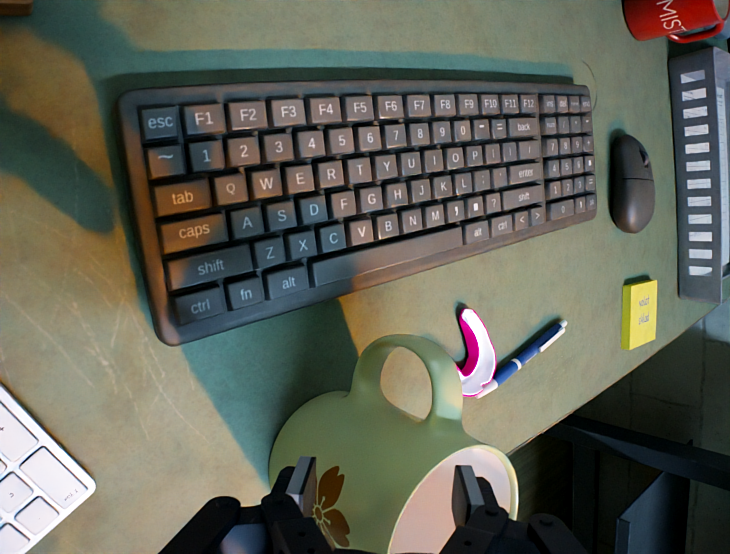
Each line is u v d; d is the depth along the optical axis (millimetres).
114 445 263
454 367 275
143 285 270
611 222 559
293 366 328
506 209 413
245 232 281
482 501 182
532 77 460
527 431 484
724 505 1470
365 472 255
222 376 299
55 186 240
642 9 546
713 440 1474
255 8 297
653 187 542
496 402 452
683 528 1475
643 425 1672
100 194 253
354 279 336
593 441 1477
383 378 372
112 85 252
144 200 251
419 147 358
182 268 261
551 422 509
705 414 1485
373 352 314
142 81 261
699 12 505
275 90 288
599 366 561
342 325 349
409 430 269
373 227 339
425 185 357
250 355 310
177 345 271
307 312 332
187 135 256
